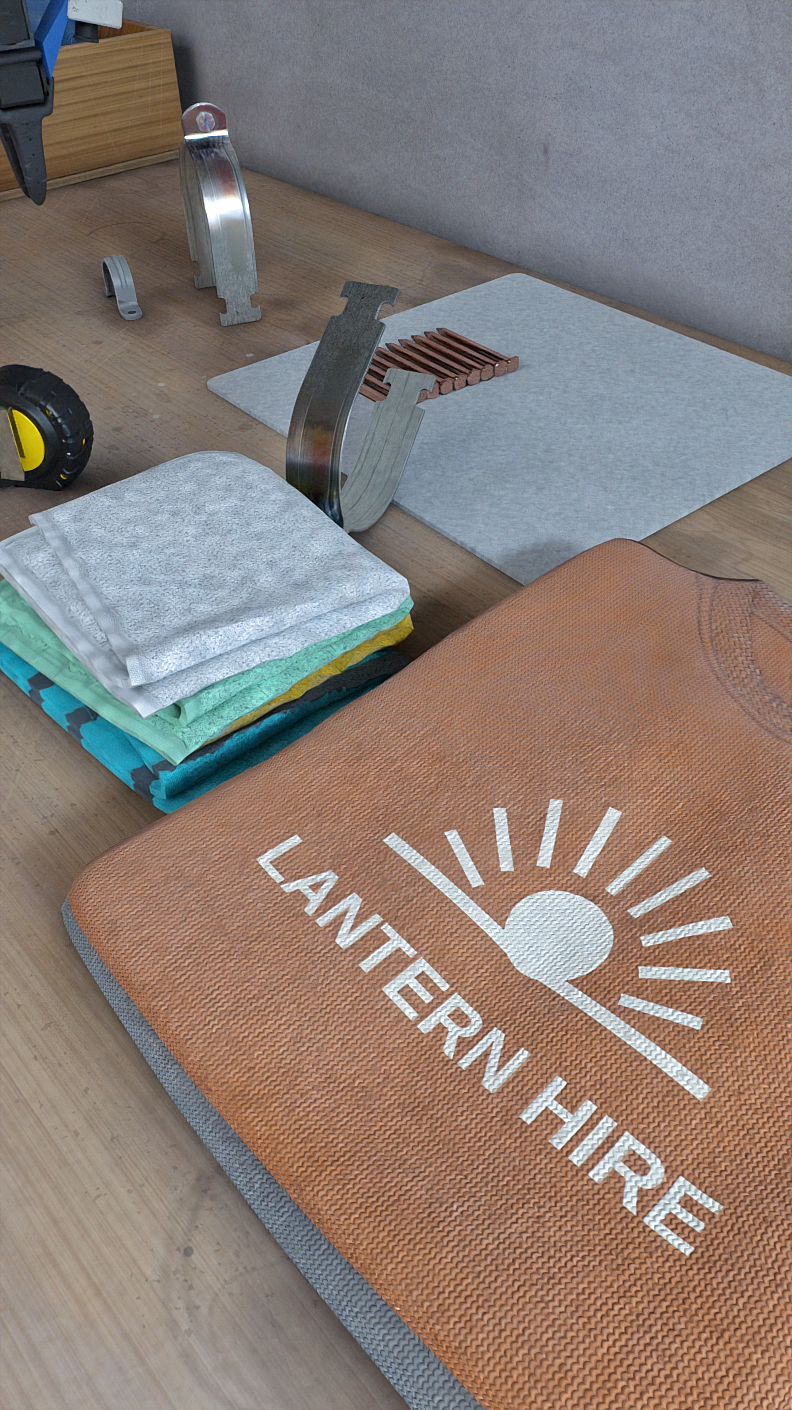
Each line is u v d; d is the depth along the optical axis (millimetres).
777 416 704
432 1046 345
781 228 739
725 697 454
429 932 371
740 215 757
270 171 1133
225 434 709
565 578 515
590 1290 281
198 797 414
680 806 413
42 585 486
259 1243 327
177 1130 354
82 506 528
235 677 445
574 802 411
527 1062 337
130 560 491
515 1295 280
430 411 720
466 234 963
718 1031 338
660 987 352
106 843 447
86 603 471
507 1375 268
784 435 685
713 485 642
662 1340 271
